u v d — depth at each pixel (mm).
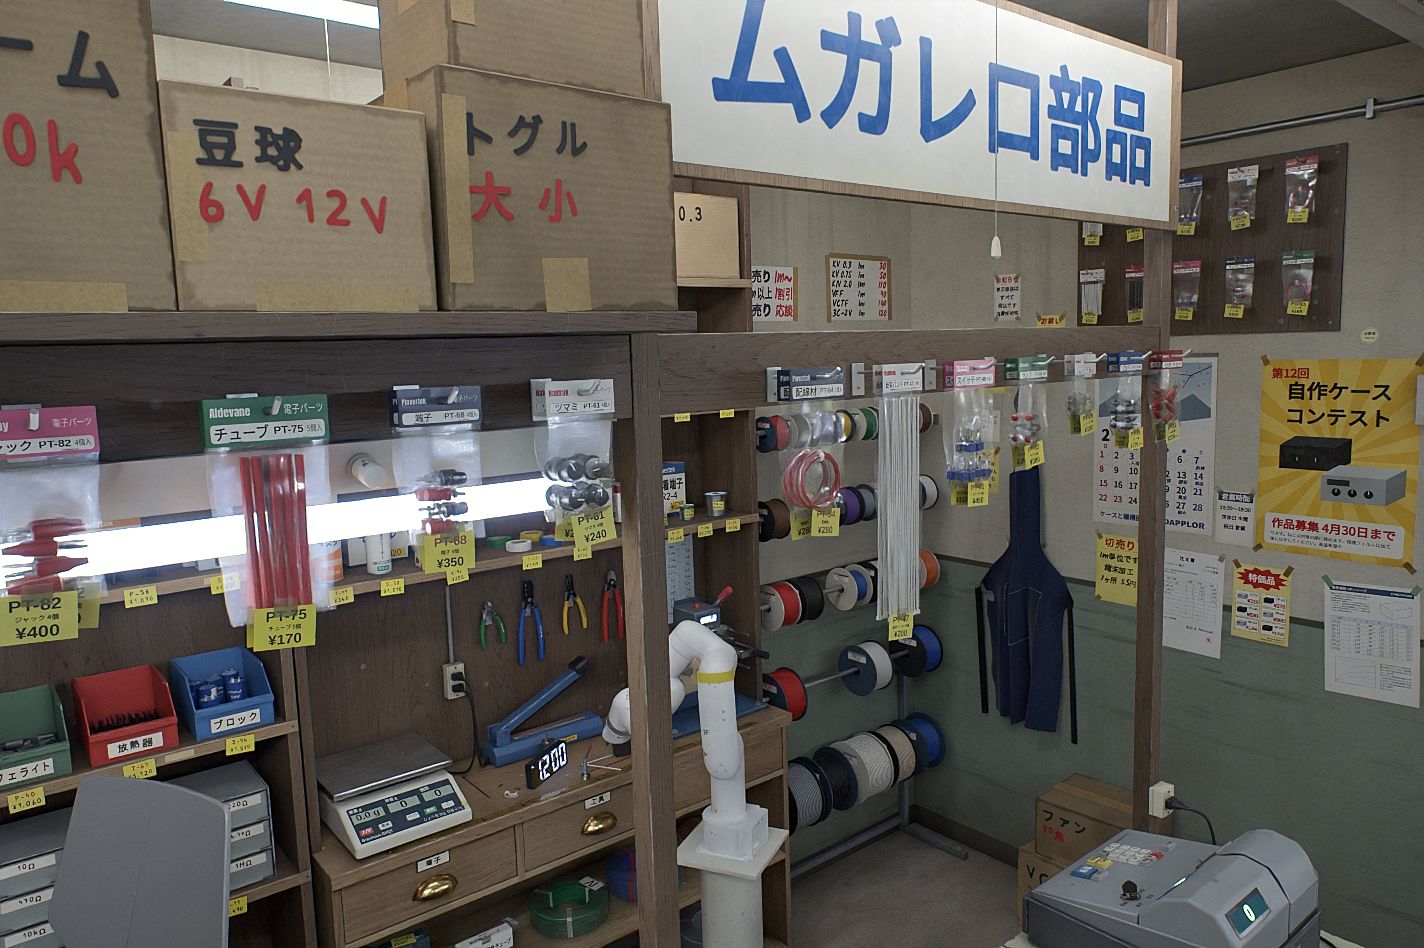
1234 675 2728
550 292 859
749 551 2783
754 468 2749
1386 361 2369
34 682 1897
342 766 2197
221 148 686
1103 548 2998
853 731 3458
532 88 834
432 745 2303
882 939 2990
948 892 3234
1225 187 2610
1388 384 2370
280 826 2050
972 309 3286
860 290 3316
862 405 3365
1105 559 2996
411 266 780
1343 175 2393
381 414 879
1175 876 1642
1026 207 1464
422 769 2173
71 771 1712
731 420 2788
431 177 805
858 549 3405
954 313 3345
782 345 1186
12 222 617
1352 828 2531
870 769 3163
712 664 2097
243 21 1896
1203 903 1458
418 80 806
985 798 3446
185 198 674
